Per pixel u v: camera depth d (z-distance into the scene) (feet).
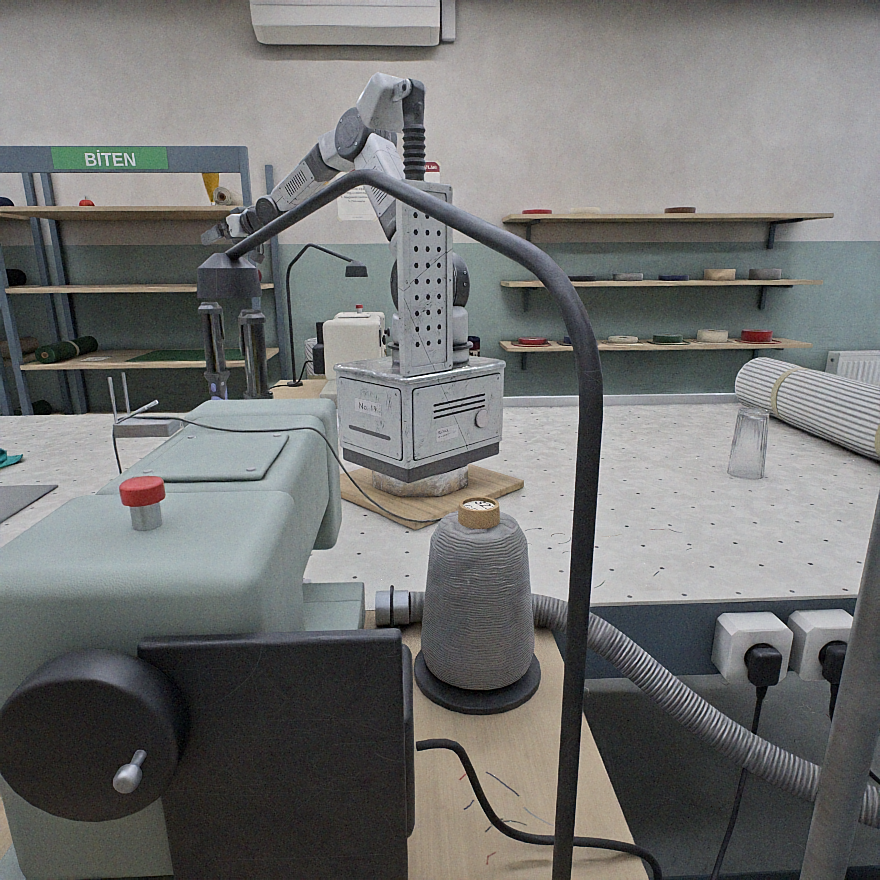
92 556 1.157
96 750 1.020
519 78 10.476
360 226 11.008
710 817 4.602
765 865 4.231
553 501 3.770
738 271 11.554
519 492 3.923
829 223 11.391
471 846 1.537
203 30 10.056
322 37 9.783
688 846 4.374
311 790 1.181
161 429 1.953
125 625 1.104
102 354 10.757
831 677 2.555
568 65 10.458
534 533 3.323
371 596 2.702
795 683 6.061
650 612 2.666
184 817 1.184
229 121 10.442
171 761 1.042
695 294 11.633
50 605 1.086
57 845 1.232
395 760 1.171
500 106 10.581
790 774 2.080
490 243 1.097
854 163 11.120
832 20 10.463
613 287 11.523
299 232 10.986
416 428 3.379
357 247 11.105
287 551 1.384
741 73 10.621
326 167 4.271
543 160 10.853
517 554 1.953
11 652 1.108
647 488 3.977
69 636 1.105
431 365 3.362
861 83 10.758
